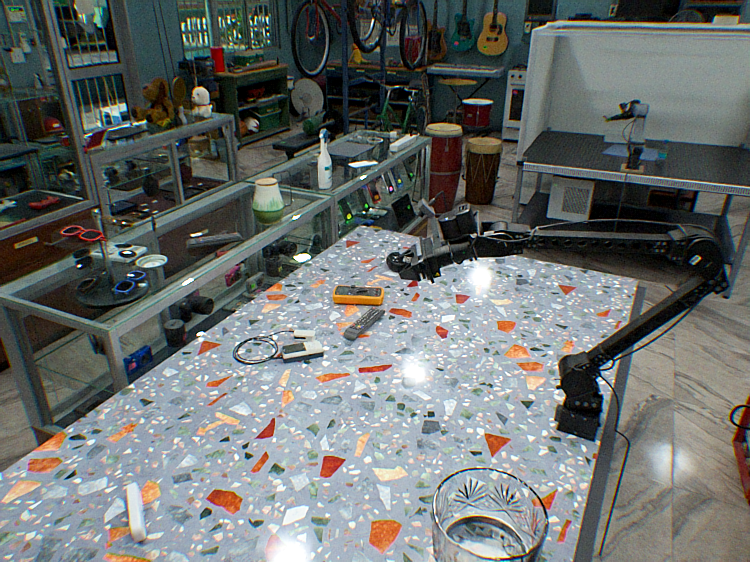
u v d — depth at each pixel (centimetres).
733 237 460.7
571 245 123.3
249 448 137.1
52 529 116.9
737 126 415.2
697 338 328.8
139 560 110.7
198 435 141.0
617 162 383.7
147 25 611.2
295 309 195.8
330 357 170.7
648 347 320.2
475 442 139.2
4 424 262.4
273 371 164.4
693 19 465.4
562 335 182.1
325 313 193.5
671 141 435.3
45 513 120.4
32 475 129.6
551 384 159.7
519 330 184.6
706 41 402.1
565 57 441.5
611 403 153.1
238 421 145.5
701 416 269.4
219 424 144.5
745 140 416.1
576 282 214.7
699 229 119.3
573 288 210.4
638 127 360.9
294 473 130.2
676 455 246.9
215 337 180.1
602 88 440.0
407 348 175.1
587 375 134.1
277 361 168.7
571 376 134.9
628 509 221.4
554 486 127.2
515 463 133.2
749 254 431.7
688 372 299.8
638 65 424.3
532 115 408.7
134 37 599.5
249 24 762.2
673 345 322.2
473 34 746.1
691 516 218.9
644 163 381.6
